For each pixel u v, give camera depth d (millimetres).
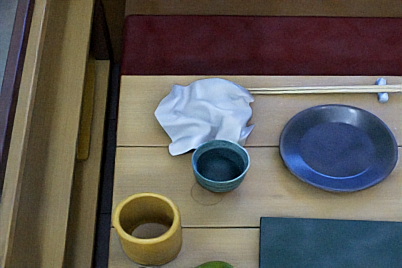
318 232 904
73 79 1319
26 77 923
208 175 949
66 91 1305
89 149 1572
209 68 1358
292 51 1381
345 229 906
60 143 1248
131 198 807
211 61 1367
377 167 952
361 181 938
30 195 1195
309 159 962
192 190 947
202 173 944
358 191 948
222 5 1486
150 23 1414
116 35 1744
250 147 982
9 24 967
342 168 955
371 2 1494
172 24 1413
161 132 993
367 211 933
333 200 941
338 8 1485
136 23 1414
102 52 1664
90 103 1621
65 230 1163
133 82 1036
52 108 1285
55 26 1384
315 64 1365
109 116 1798
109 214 1658
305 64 1365
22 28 906
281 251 890
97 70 1683
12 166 855
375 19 1425
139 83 1036
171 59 1368
